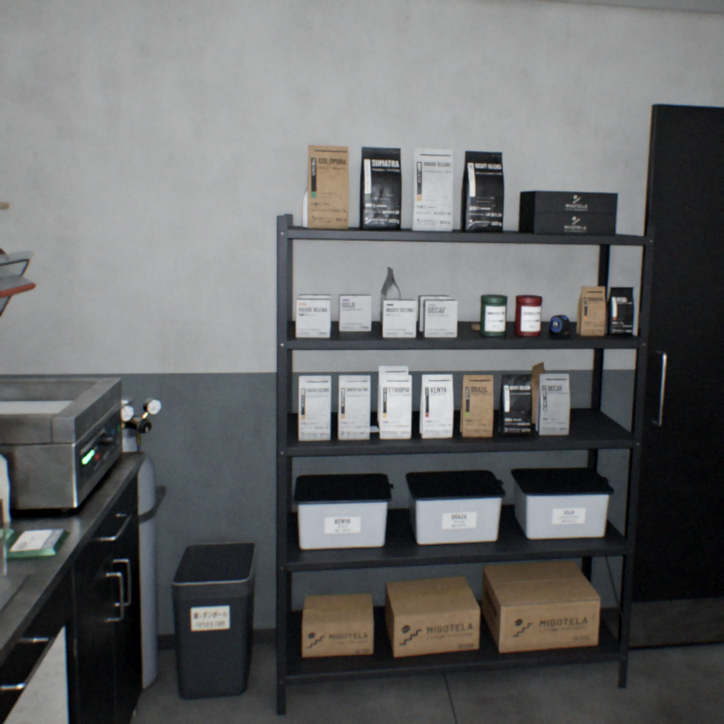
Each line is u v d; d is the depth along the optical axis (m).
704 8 2.500
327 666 2.291
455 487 2.387
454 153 2.488
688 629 2.637
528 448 2.259
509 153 2.517
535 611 2.389
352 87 2.410
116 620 1.860
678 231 2.438
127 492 2.030
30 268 2.332
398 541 2.352
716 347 2.513
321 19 2.368
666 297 2.462
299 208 2.434
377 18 2.394
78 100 2.290
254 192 2.406
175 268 2.399
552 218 2.258
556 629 2.410
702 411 2.536
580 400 2.673
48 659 1.597
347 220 2.209
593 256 2.610
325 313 2.163
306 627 2.322
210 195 2.386
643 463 2.528
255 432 2.508
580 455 2.701
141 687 2.210
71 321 2.371
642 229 2.625
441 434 2.276
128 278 2.381
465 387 2.292
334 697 2.331
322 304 2.158
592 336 2.312
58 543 1.538
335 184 2.186
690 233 2.445
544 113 2.517
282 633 2.212
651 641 2.620
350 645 2.348
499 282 2.570
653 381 2.494
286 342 2.101
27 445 1.668
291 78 2.378
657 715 2.287
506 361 2.611
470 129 2.486
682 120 2.391
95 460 1.831
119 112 2.312
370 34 2.397
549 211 2.254
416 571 2.662
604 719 2.262
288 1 2.346
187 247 2.396
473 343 2.190
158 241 2.380
